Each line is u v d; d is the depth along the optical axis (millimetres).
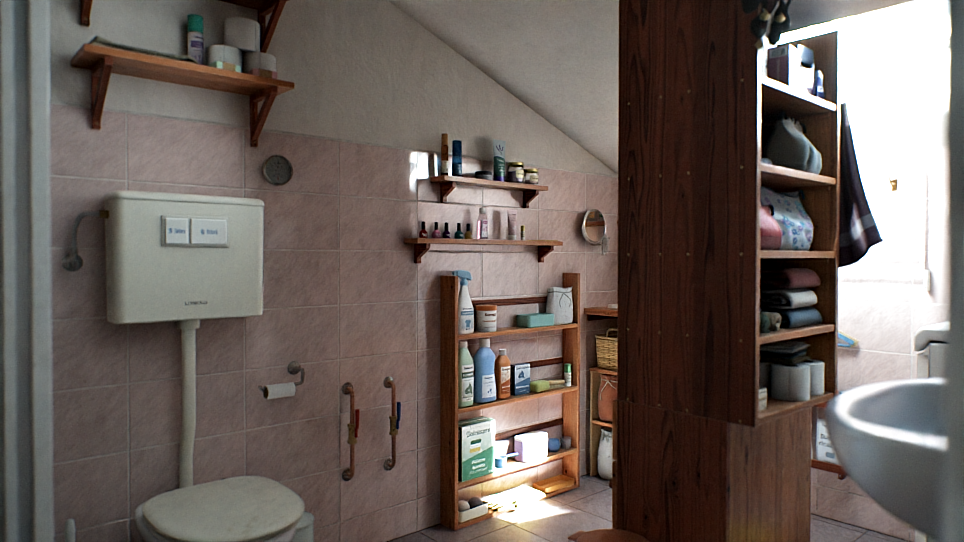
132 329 1948
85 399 1870
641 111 1930
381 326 2523
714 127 1757
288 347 2273
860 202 2004
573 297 3152
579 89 2777
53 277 1815
